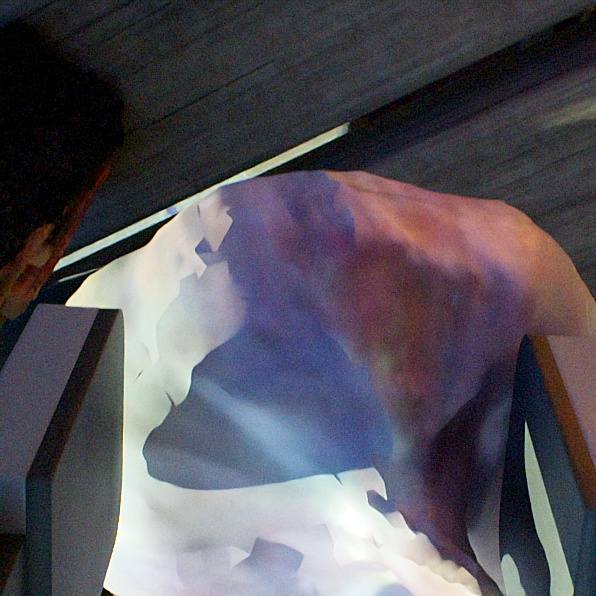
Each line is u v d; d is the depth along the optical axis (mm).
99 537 125
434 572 121
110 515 132
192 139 289
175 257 140
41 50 278
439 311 139
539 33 745
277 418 134
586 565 103
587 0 249
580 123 265
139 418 138
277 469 135
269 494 136
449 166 278
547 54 273
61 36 280
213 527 139
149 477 139
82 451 112
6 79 271
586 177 272
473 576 116
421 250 140
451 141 275
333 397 133
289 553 138
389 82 269
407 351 137
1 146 263
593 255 284
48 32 280
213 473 137
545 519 116
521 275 142
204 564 140
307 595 141
